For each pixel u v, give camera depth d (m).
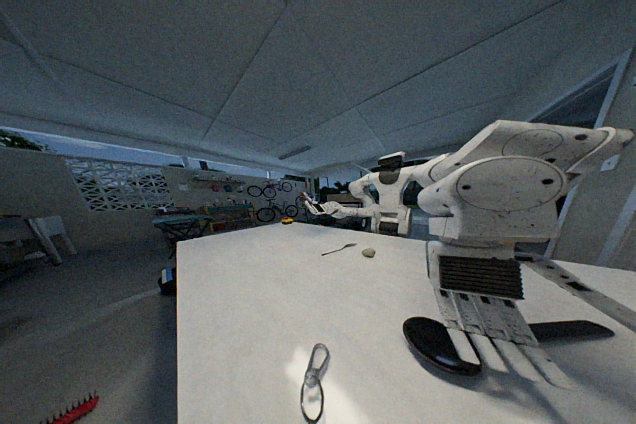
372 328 0.193
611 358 0.148
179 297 0.273
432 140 3.016
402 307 0.227
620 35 0.808
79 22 0.875
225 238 0.711
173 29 0.929
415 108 1.879
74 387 0.514
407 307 0.227
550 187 0.109
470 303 0.155
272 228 0.920
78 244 2.073
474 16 0.924
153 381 0.522
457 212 0.134
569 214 0.971
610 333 0.169
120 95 1.462
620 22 0.814
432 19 0.931
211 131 2.268
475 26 0.980
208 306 0.247
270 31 0.958
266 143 2.827
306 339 0.182
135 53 1.066
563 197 1.556
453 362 0.147
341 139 2.778
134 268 1.479
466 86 1.528
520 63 1.278
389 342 0.174
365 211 0.858
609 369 0.140
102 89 1.379
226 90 1.452
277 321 0.210
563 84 1.116
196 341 0.185
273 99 1.607
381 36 1.018
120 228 2.358
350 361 0.155
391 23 0.944
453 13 0.904
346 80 1.387
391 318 0.208
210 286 0.306
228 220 3.467
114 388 0.507
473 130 2.612
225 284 0.311
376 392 0.130
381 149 3.463
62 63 1.113
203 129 2.197
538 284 0.270
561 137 0.120
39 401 0.480
